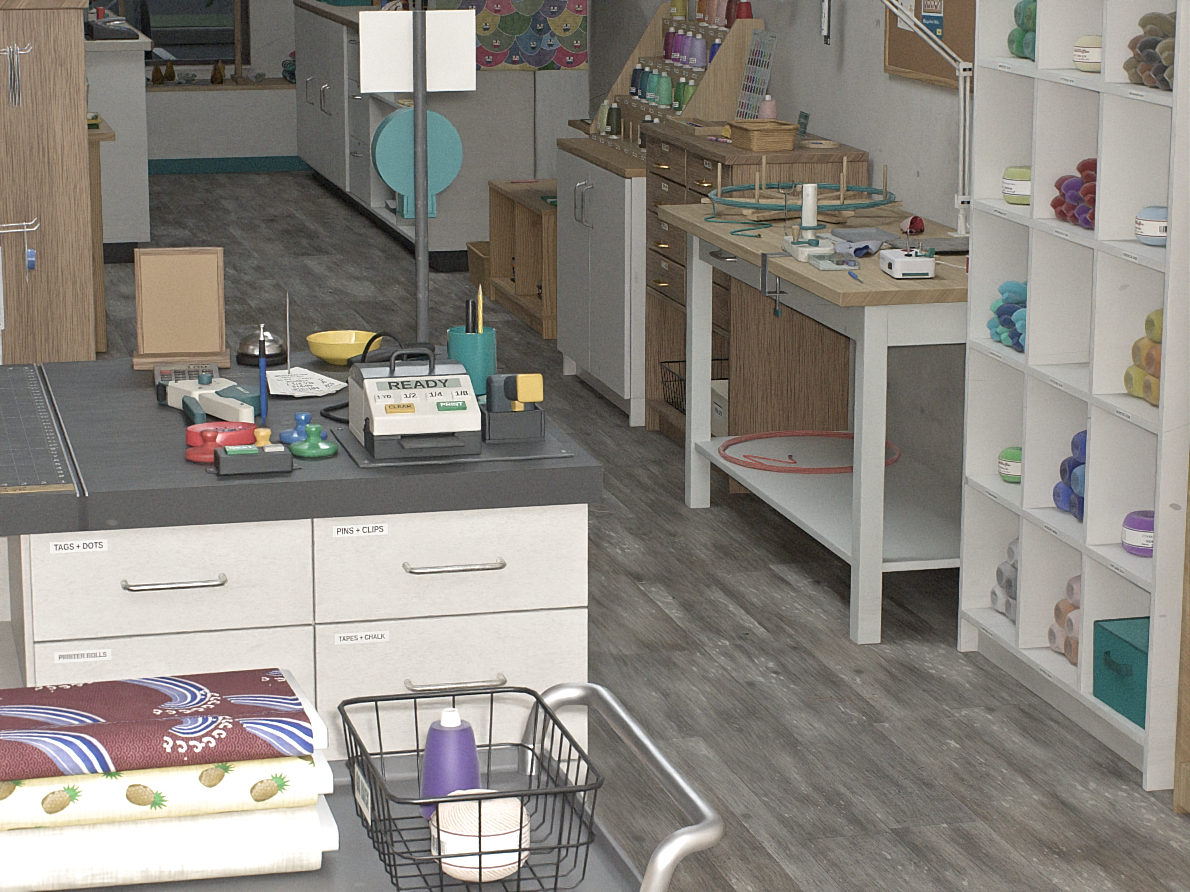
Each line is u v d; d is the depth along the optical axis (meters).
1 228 6.217
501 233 10.975
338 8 13.894
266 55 15.493
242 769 2.504
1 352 5.908
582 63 10.246
